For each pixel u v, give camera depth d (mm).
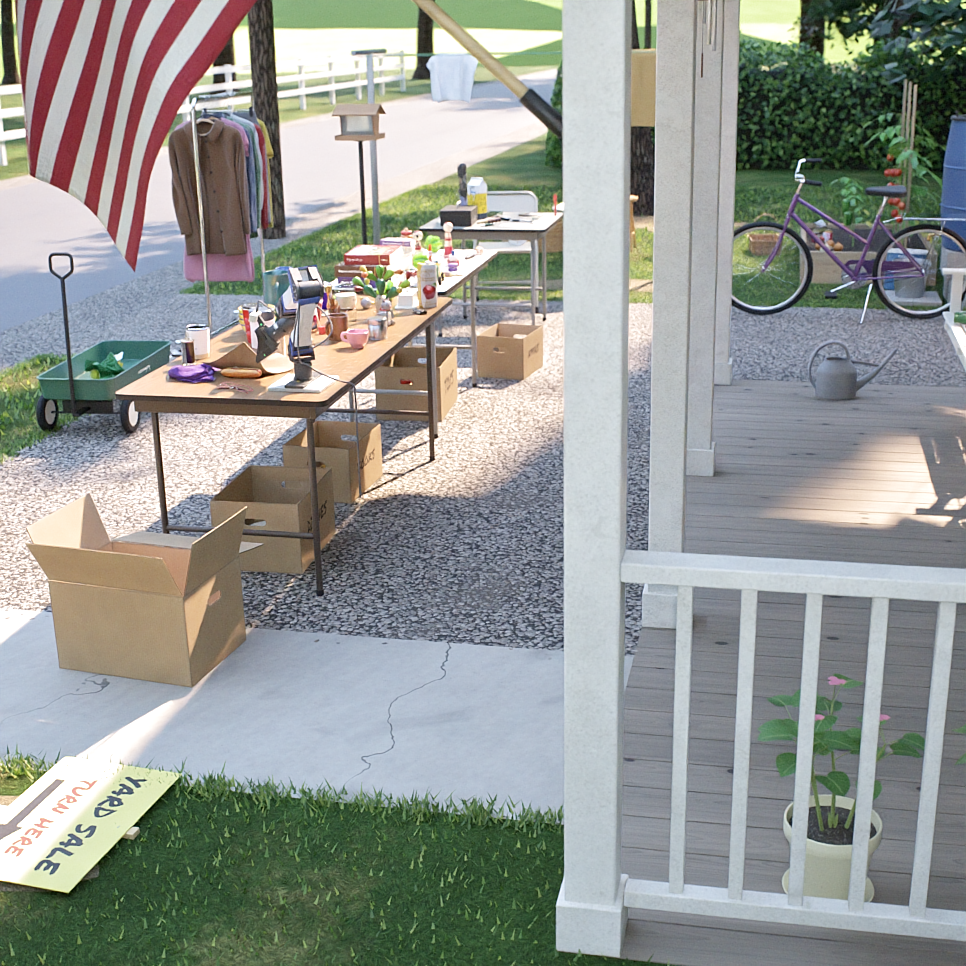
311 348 4715
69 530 4419
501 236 8595
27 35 2655
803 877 2864
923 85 17928
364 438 5932
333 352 5236
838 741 2934
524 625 4619
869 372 7826
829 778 2966
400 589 4935
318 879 3254
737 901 2908
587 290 2539
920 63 17947
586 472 2648
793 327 9007
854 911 2864
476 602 4811
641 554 2751
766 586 2658
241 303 10156
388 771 3726
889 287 10189
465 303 8831
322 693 4173
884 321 9141
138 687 4230
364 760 3785
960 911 2853
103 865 3321
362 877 3259
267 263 11884
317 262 11877
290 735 3927
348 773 3720
